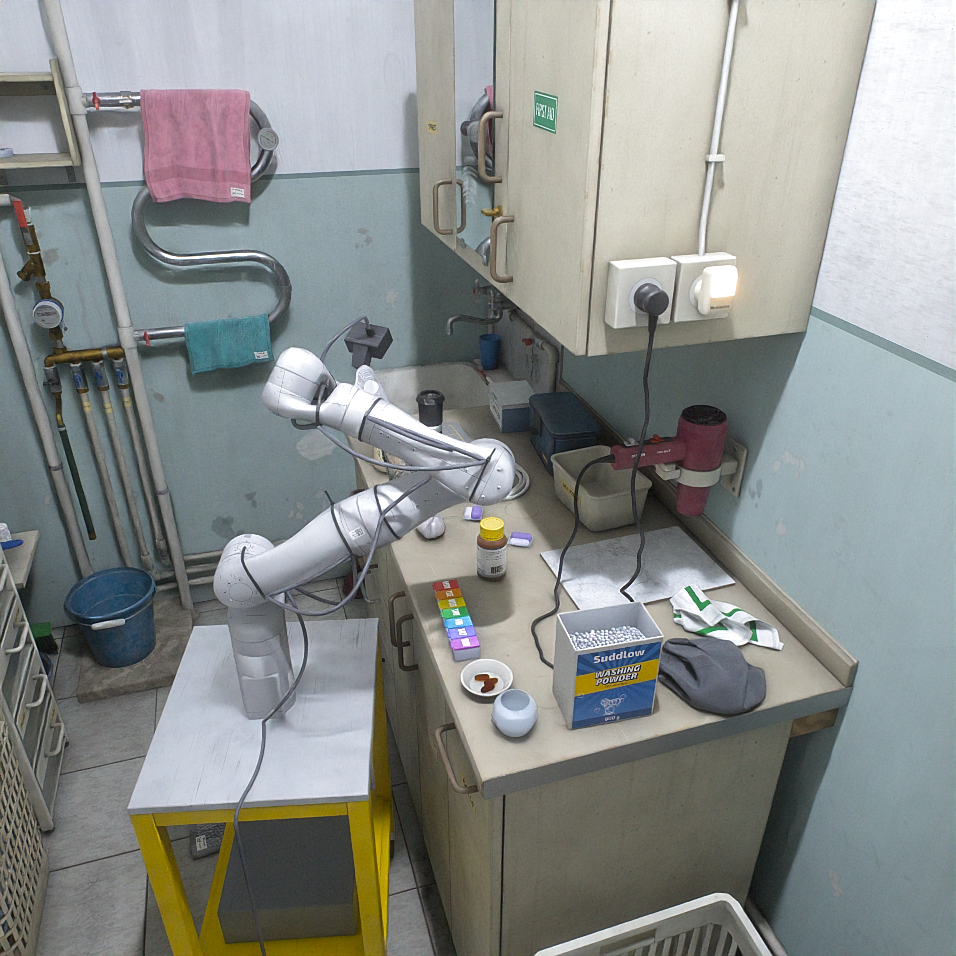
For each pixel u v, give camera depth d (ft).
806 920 4.762
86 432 7.974
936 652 3.510
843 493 3.920
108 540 8.583
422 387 8.589
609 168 3.299
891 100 3.312
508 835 3.857
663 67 3.172
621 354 5.978
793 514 4.314
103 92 6.697
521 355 8.015
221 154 6.848
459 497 4.117
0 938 5.312
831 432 3.938
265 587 4.092
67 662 8.395
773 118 3.411
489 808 3.771
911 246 3.323
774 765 4.257
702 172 3.430
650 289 3.426
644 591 4.696
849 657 4.026
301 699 4.724
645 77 3.169
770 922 5.151
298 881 5.114
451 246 5.398
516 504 5.590
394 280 8.178
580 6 3.129
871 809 4.066
